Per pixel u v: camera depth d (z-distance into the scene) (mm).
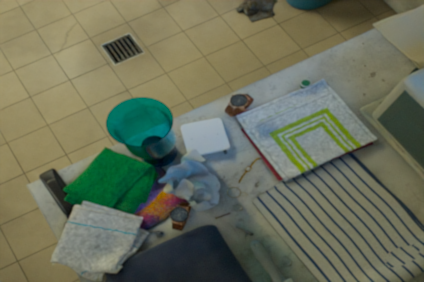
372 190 1055
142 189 1075
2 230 1886
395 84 1154
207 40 2154
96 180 1078
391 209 1037
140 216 1070
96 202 1064
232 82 2065
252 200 1069
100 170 1085
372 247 1011
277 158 1087
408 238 1012
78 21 2240
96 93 2089
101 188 1070
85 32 2214
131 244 1023
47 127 2043
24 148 2013
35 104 2089
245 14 2193
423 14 1219
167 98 2057
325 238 1025
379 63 1178
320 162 1068
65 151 1996
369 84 1158
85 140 2008
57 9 2274
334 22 2145
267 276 1007
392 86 1152
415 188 1056
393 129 1003
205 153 1101
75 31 2220
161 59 2132
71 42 2198
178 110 2032
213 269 969
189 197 1019
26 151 2008
